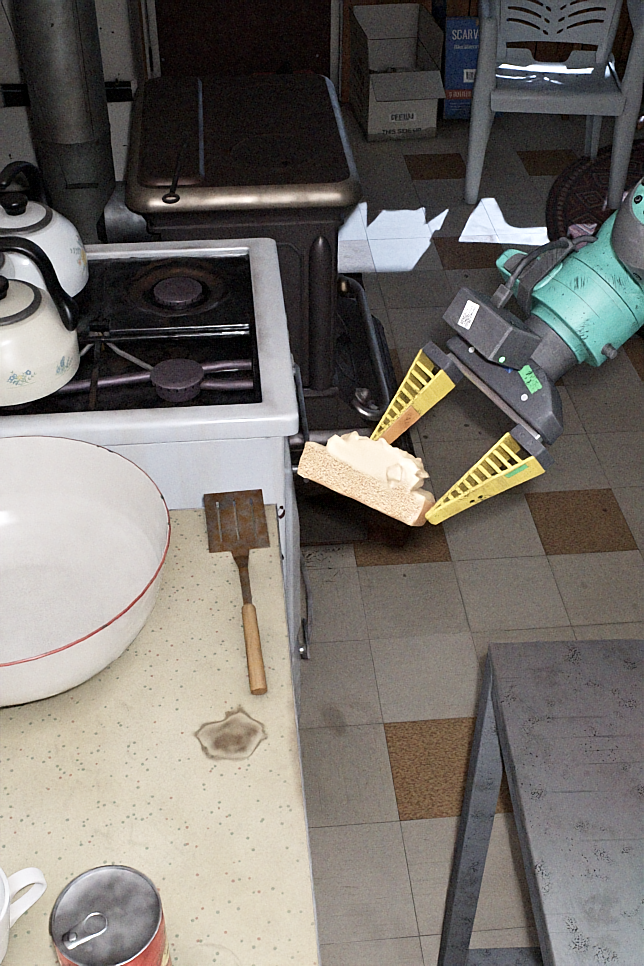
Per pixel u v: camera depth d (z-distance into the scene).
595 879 1.012
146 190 2.099
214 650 1.232
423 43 4.541
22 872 0.948
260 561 1.340
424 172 4.253
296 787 1.097
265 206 2.116
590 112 3.814
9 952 0.967
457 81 4.369
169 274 1.878
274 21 4.545
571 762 1.110
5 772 1.108
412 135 4.487
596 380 3.200
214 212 2.133
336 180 2.133
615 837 1.045
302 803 1.083
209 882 1.018
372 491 0.951
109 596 1.237
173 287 1.824
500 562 2.624
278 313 1.744
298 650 2.002
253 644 1.214
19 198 1.692
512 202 4.063
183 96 2.423
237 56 4.623
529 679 1.190
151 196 2.095
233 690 1.189
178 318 1.735
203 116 2.367
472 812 1.390
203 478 1.600
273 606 1.284
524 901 1.968
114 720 1.158
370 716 2.277
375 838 2.062
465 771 2.177
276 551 1.354
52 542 1.287
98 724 1.154
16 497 1.289
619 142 3.877
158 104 2.387
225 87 2.493
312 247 2.220
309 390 2.445
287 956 0.966
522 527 2.718
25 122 4.003
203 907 1.000
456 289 3.586
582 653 1.219
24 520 1.293
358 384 2.640
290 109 2.401
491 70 3.766
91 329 1.793
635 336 3.379
